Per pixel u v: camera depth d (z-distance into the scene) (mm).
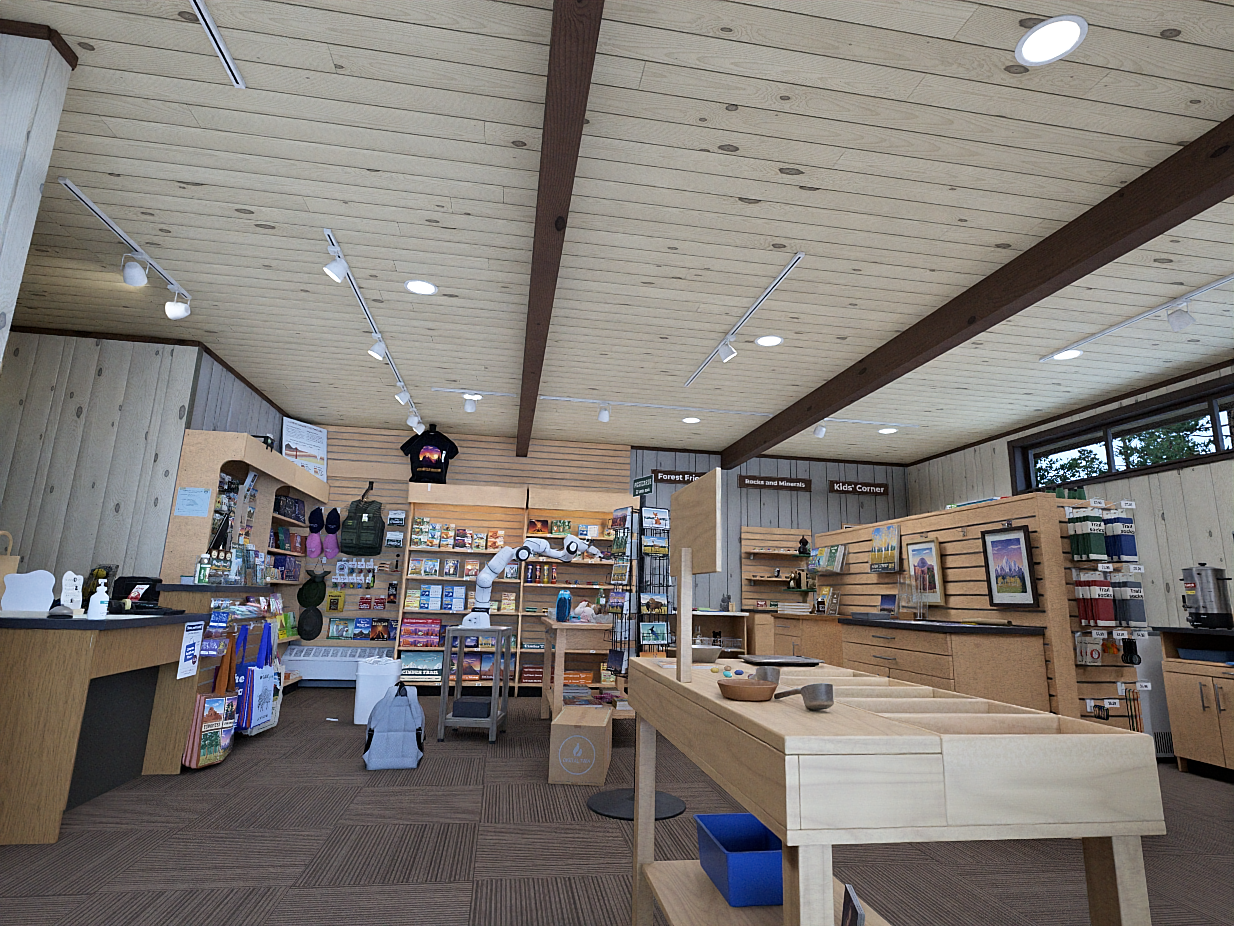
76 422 4668
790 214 3083
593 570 7200
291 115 2536
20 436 4591
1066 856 2713
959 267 3516
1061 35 2076
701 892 1719
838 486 8176
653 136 2591
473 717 4524
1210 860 2717
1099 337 4357
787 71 2254
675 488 7840
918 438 7114
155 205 3168
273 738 4390
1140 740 1011
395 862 2447
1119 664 3195
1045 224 3100
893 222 3122
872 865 2557
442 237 3375
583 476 7667
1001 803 955
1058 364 4863
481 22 2097
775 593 7748
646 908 1871
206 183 2982
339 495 7181
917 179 2802
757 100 2388
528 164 2782
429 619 6609
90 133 2673
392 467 7314
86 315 4505
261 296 4126
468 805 3130
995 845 2814
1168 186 2611
